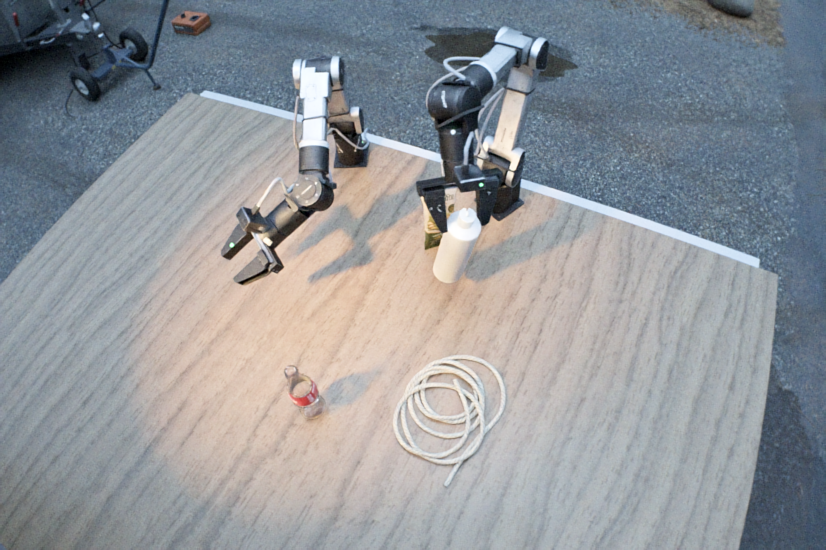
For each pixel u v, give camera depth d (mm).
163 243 1285
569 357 1044
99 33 3105
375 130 2890
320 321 1128
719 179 2550
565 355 1048
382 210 1303
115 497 912
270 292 1179
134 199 1387
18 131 3215
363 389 1031
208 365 1078
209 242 1277
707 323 1065
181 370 1073
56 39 3179
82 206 1388
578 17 3531
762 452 1732
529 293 1139
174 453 966
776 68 3143
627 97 2968
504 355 1057
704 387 981
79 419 1011
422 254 1217
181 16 3683
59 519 882
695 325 1064
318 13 3738
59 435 989
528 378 1024
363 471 935
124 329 1140
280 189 1368
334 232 1271
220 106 1606
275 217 977
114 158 2924
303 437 979
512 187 1231
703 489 864
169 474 941
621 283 1139
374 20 3616
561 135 2790
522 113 1090
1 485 918
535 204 1288
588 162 2660
